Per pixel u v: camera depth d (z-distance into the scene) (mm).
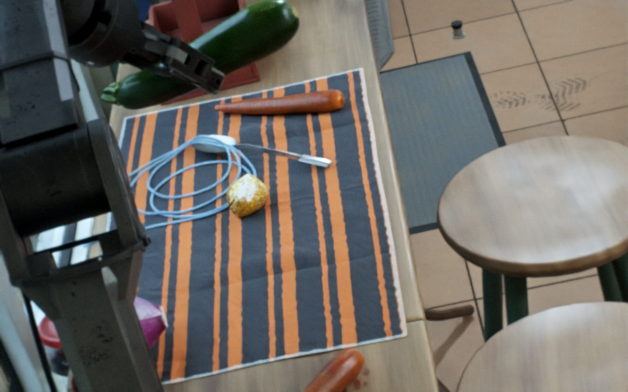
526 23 3950
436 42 3972
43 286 810
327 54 1766
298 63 1762
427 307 2952
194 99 1741
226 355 1288
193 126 1679
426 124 3585
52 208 823
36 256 829
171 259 1444
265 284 1370
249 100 1662
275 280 1372
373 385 1209
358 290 1328
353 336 1271
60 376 1782
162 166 1613
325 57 1760
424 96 3711
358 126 1592
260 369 1261
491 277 2089
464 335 2848
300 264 1383
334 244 1401
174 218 1511
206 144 1611
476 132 3499
